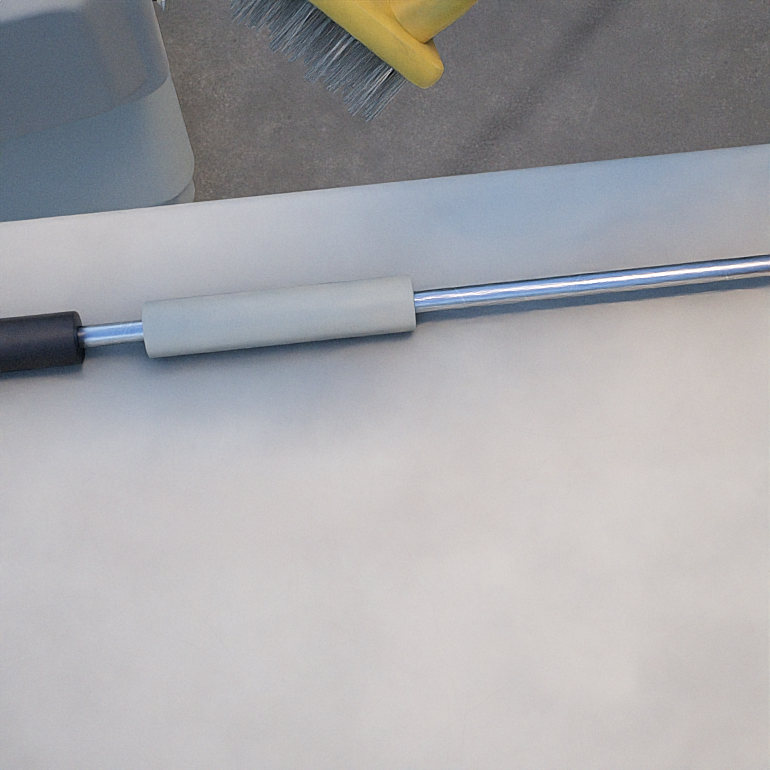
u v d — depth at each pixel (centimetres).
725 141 172.8
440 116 174.5
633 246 85.7
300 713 75.9
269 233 86.3
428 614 77.7
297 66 177.4
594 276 82.6
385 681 76.4
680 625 77.4
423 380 82.7
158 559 79.0
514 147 172.8
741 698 75.9
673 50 177.6
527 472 80.6
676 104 174.8
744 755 74.8
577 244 85.8
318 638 77.3
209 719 75.8
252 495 80.3
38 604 78.2
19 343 80.5
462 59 177.5
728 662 76.6
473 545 79.1
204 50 178.4
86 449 81.4
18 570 78.9
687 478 80.4
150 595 78.3
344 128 174.1
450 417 81.9
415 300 82.1
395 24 50.6
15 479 80.8
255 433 81.6
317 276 85.2
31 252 86.0
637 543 79.0
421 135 173.6
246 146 173.3
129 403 82.4
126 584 78.5
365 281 82.0
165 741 75.4
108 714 75.9
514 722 75.6
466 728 75.5
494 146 172.9
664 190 87.1
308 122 174.4
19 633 77.6
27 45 108.8
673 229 86.1
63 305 84.7
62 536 79.5
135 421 82.0
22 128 127.3
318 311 81.0
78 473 80.9
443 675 76.5
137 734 75.6
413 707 75.9
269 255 85.8
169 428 81.8
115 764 75.0
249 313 80.9
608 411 81.9
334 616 77.7
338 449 81.2
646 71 176.6
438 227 86.3
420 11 51.0
